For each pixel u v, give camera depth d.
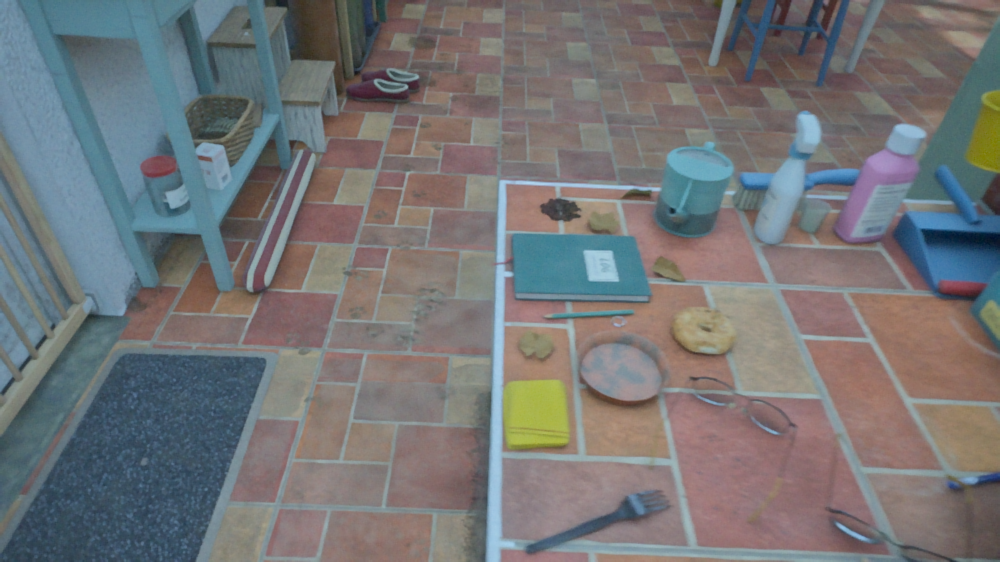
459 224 2.178
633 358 0.914
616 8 3.876
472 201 2.284
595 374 0.888
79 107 1.510
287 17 3.074
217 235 1.770
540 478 0.768
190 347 1.713
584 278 1.019
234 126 1.945
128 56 1.771
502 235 1.123
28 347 1.498
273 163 2.408
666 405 0.859
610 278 1.021
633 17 3.770
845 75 3.273
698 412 0.853
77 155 1.573
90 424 1.514
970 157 1.107
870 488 0.781
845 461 0.807
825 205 1.239
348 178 2.357
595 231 1.142
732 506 0.753
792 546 0.720
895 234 1.166
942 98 3.115
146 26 1.385
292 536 1.341
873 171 1.068
